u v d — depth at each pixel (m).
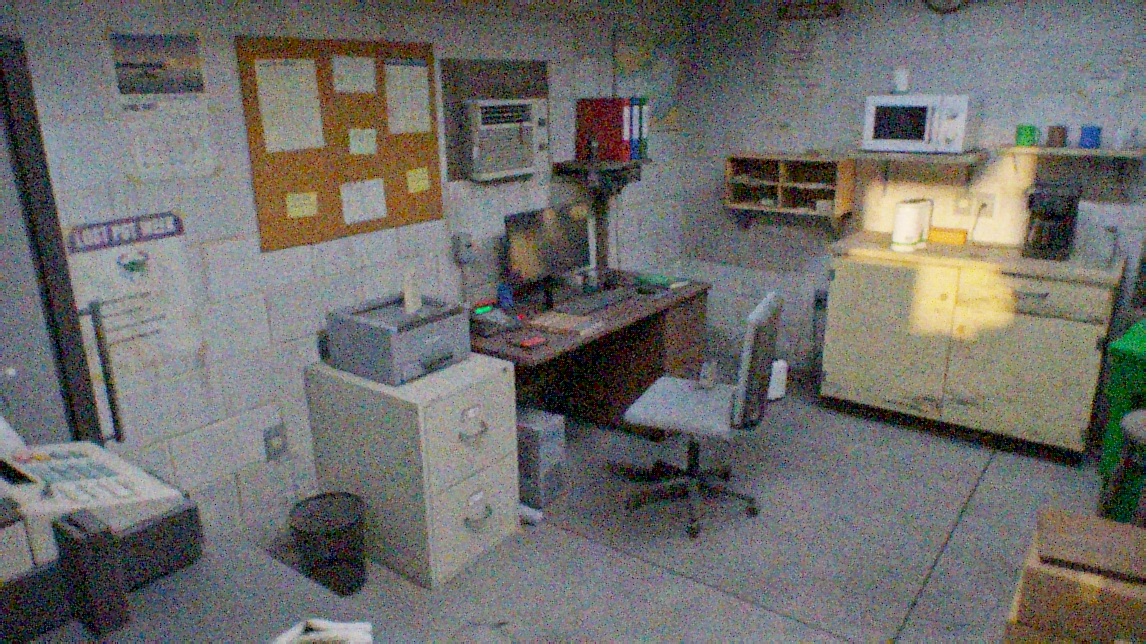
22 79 1.536
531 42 3.634
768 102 4.538
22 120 1.547
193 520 1.338
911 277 3.759
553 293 3.753
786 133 4.518
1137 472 2.950
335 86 2.822
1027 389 3.571
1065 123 3.704
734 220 4.841
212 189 2.536
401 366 2.706
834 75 4.280
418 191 3.216
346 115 2.881
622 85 4.258
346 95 2.867
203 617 1.210
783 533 3.087
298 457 2.971
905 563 2.883
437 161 3.272
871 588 2.745
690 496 3.178
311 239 2.847
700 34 4.685
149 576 1.291
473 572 2.869
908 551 2.956
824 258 4.558
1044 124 3.755
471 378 2.772
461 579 2.829
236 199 2.607
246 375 2.743
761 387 3.031
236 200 2.607
